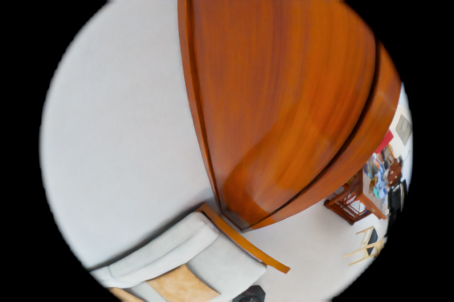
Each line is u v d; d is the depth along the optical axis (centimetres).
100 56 7.5
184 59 20.3
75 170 10.6
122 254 31.6
